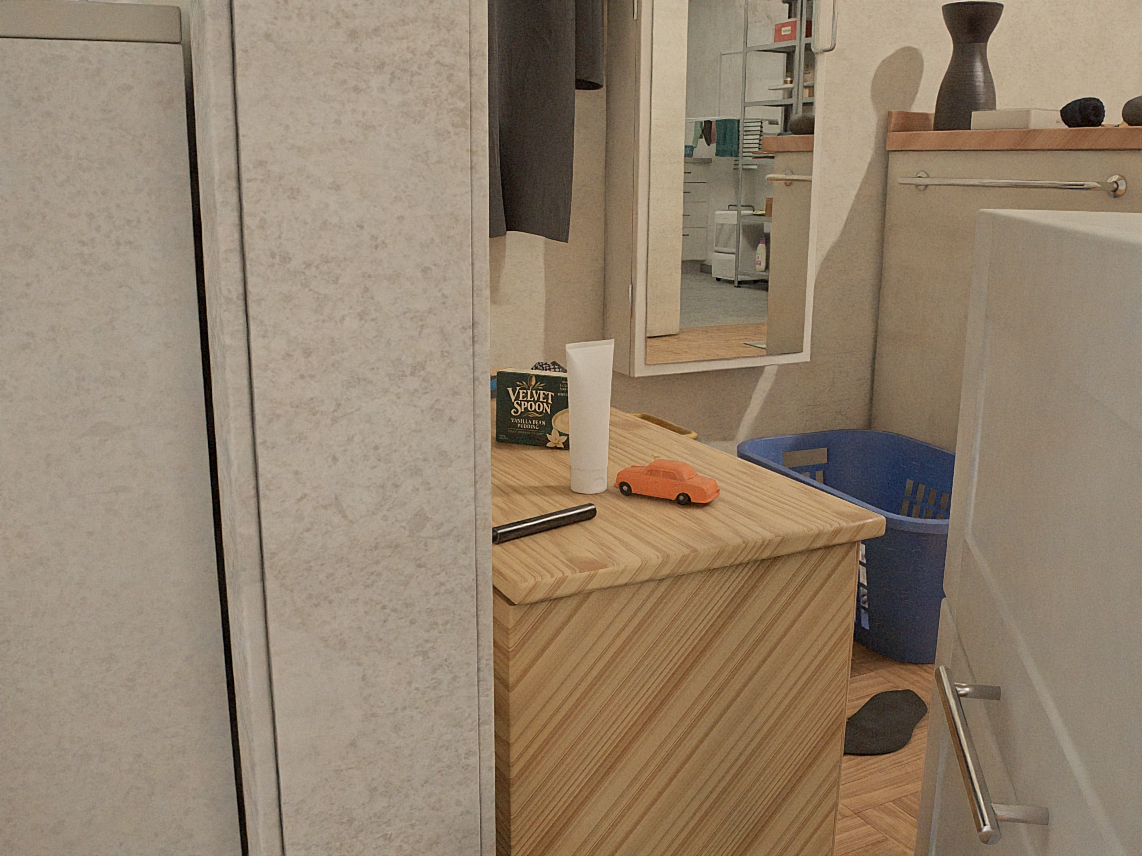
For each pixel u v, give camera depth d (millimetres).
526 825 956
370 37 665
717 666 1019
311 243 675
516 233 1946
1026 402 774
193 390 763
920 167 2202
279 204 661
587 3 1815
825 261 2281
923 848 1078
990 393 911
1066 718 621
